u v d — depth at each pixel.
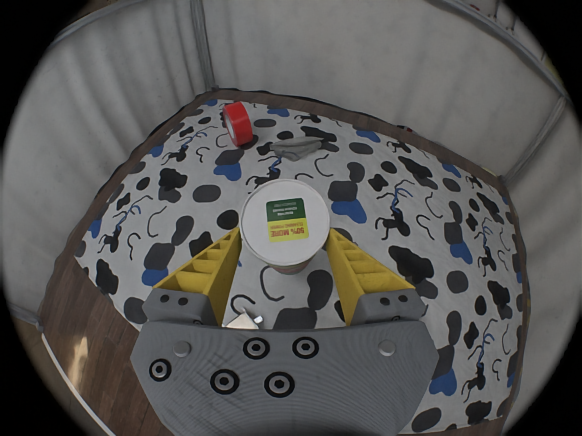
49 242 0.314
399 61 0.493
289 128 0.644
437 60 0.429
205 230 0.440
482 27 0.231
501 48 0.239
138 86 0.499
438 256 0.419
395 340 0.055
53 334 0.227
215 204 0.478
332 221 0.462
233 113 0.483
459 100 0.496
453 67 0.409
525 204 0.461
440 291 0.374
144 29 0.359
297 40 0.568
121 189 0.502
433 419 0.215
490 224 0.473
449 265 0.406
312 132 0.635
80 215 0.433
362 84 0.629
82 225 0.428
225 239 0.132
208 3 0.461
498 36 0.213
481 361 0.268
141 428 0.181
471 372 0.259
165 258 0.400
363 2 0.365
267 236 0.145
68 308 0.289
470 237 0.447
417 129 0.679
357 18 0.422
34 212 0.246
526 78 0.247
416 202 0.501
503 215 0.496
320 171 0.542
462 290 0.371
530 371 0.172
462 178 0.571
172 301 0.072
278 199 0.153
